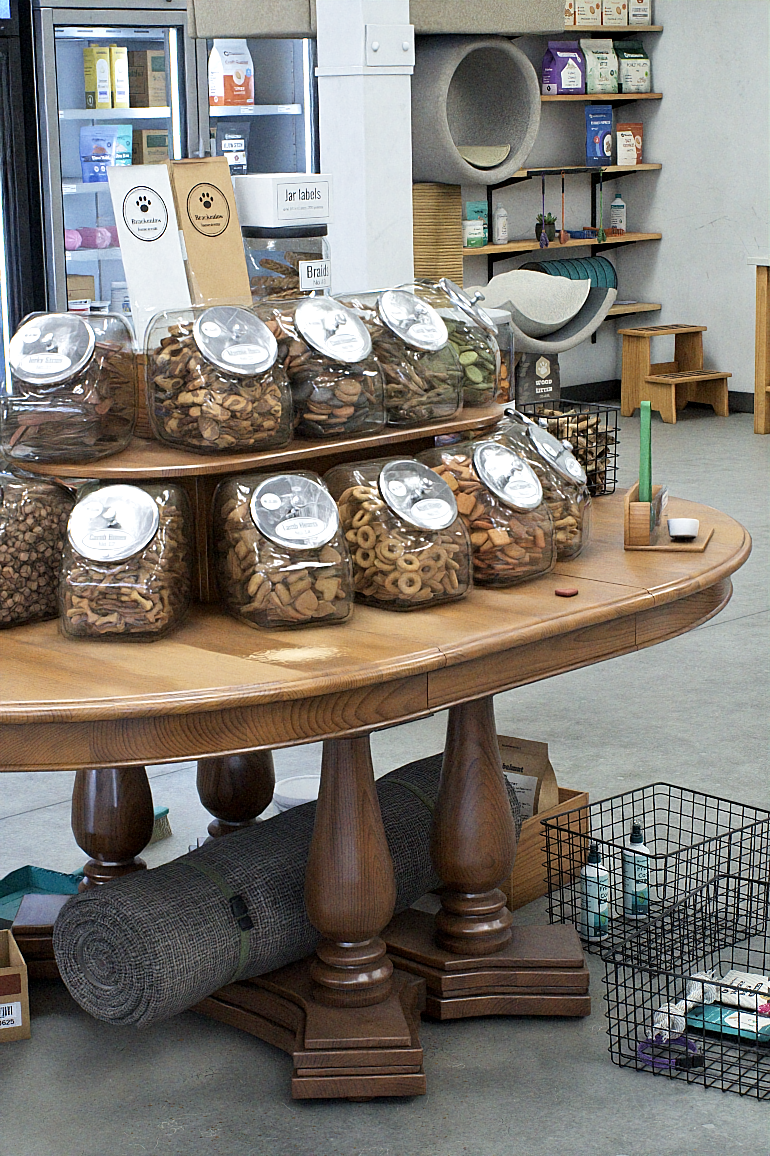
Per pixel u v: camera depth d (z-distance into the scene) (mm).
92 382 3496
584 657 3579
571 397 11331
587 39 10746
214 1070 3670
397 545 3506
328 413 3620
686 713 5712
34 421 3449
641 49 11023
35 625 3467
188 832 4861
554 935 3921
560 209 11098
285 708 3158
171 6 8265
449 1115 3492
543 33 6059
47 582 3498
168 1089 3603
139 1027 3530
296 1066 3510
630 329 10850
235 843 3751
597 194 11268
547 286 6402
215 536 3580
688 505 4360
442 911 3885
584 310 6496
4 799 5117
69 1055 3738
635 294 11379
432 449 3925
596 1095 3551
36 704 3033
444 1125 3458
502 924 3846
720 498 8698
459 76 6295
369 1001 3629
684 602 3779
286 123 9000
